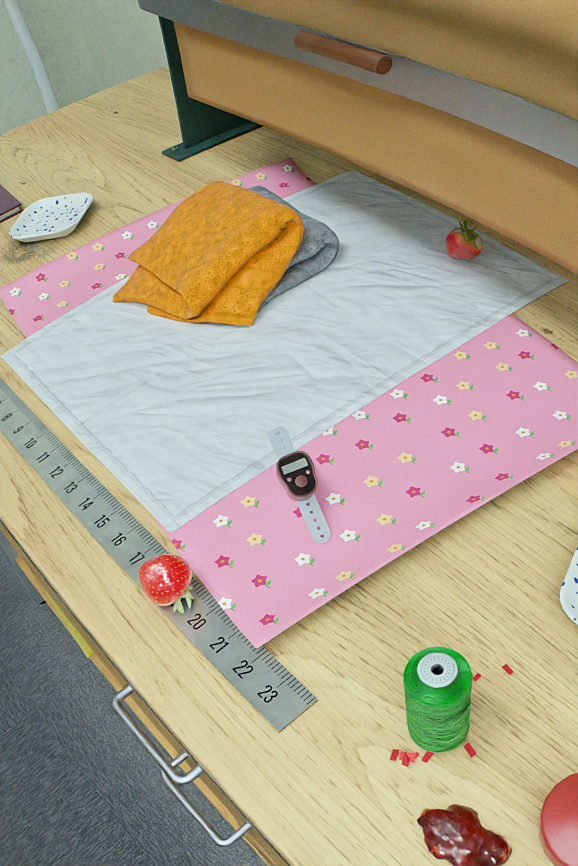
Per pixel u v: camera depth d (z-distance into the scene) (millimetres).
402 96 562
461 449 659
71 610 594
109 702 1549
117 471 641
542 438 665
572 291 764
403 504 630
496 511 631
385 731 545
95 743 1509
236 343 715
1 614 1634
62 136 955
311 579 594
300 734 542
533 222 575
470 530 621
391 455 654
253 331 723
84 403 679
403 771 533
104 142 937
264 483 637
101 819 1441
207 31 633
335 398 682
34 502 627
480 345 719
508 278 769
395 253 785
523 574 605
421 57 524
